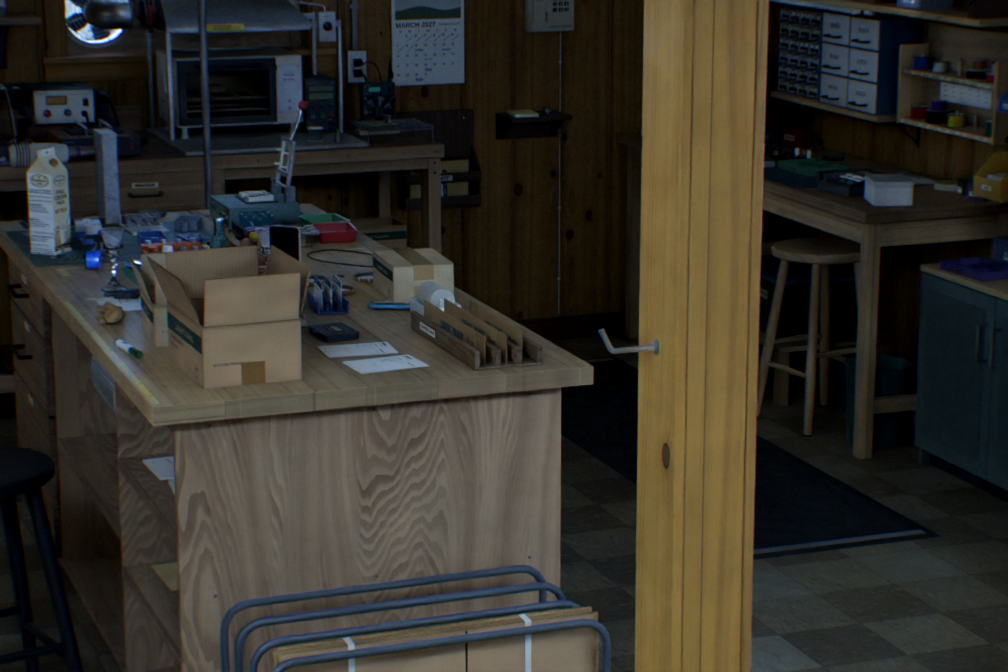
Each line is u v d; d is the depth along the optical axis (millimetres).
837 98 7698
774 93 8131
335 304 4977
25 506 6566
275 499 4369
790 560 6076
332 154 7422
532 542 4591
